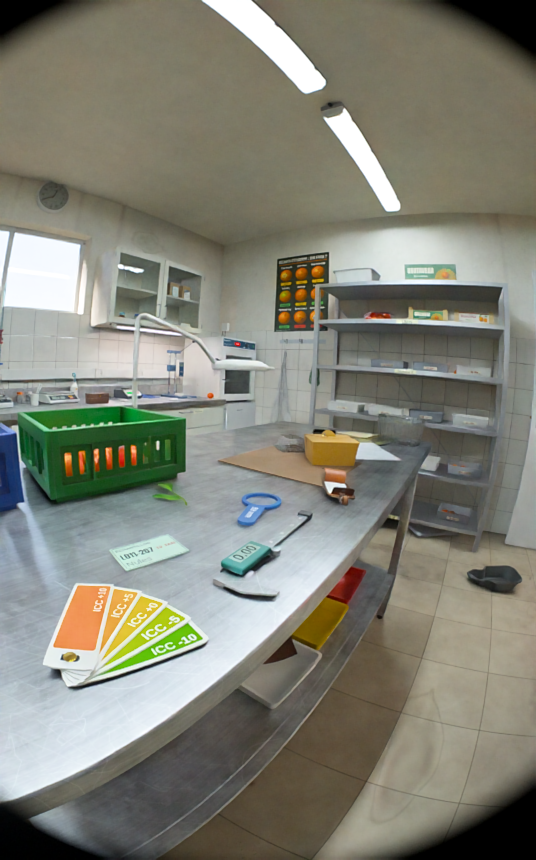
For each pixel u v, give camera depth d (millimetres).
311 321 3038
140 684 182
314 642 863
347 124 1261
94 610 249
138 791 344
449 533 2201
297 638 901
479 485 1881
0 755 78
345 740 695
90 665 178
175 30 653
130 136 1465
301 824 383
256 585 323
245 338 3522
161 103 1189
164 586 317
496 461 1801
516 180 1340
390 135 1358
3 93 720
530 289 1826
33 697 139
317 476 744
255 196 2386
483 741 531
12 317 1893
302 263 3023
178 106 1234
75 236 2227
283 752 665
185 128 1453
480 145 1165
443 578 1638
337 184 2071
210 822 387
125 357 2792
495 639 1037
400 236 2422
